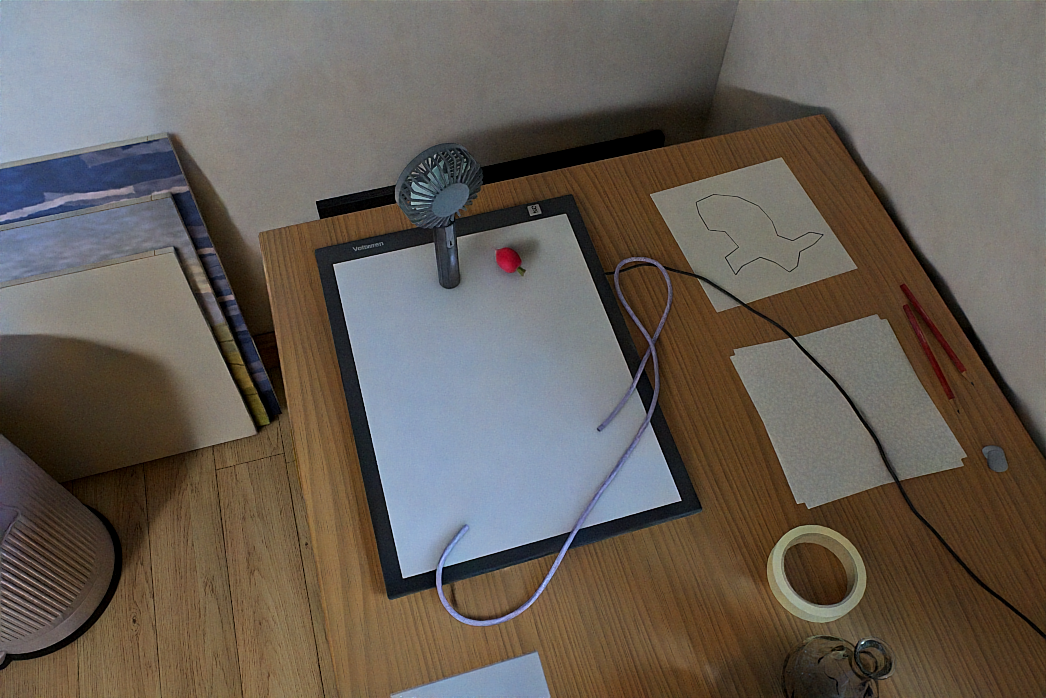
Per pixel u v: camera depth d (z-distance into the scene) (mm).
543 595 940
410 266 1143
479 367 1067
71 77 1293
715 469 1018
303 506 1885
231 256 1721
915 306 1134
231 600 1782
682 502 983
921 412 1058
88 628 1744
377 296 1118
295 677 1707
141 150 1418
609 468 1002
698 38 1587
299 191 1625
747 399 1066
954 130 1086
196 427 1893
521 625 923
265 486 1907
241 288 1812
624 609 934
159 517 1867
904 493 1001
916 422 1051
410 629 919
